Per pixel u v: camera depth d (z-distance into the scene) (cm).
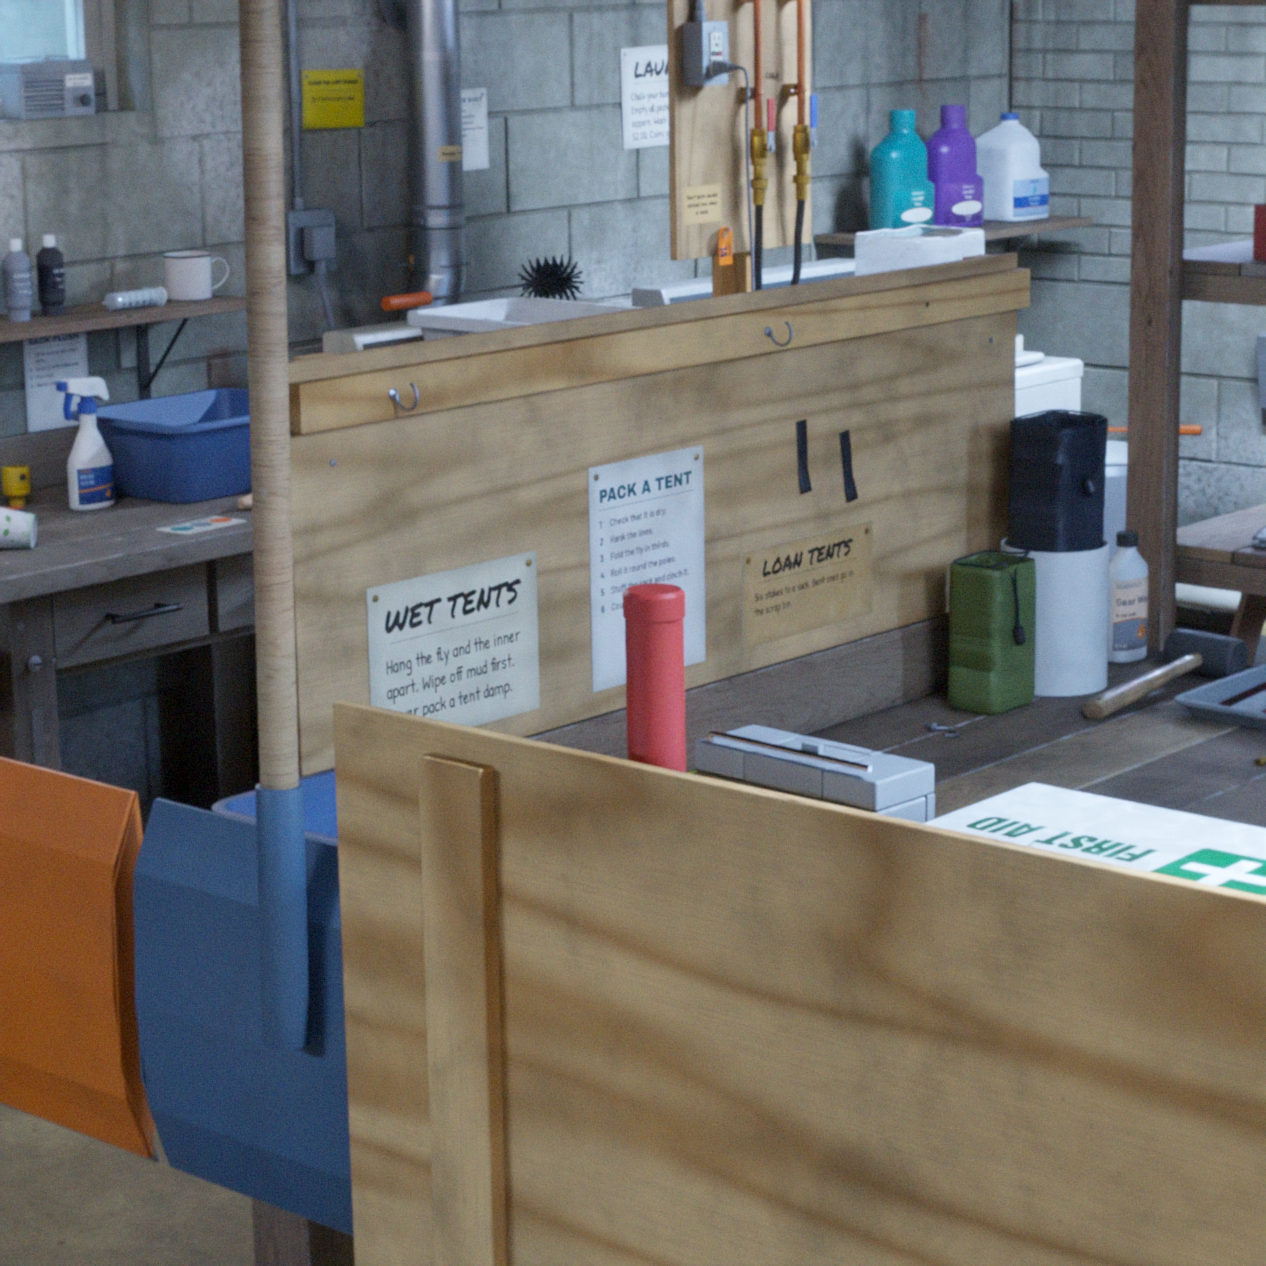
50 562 480.6
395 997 221.1
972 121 747.8
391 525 327.4
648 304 629.3
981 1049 186.6
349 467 321.6
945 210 711.6
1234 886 181.1
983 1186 188.4
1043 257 759.7
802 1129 197.4
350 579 323.9
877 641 394.8
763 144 583.7
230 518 513.6
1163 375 426.9
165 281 554.8
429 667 334.4
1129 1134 180.4
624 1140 208.3
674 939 201.9
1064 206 753.0
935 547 402.9
